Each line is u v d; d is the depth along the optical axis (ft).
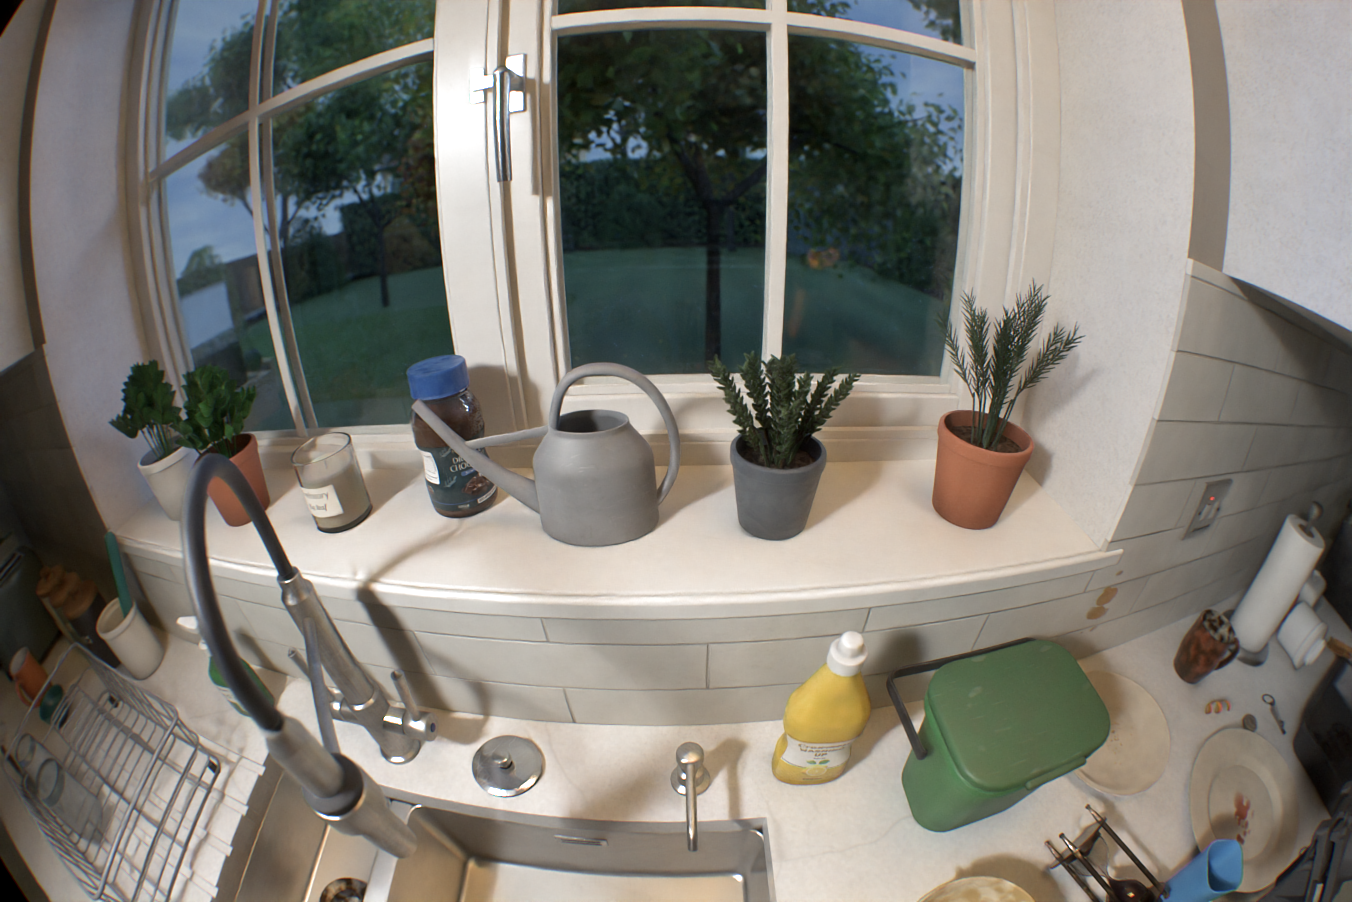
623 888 1.598
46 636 1.005
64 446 1.039
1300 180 0.459
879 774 1.442
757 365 1.447
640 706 1.620
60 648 1.091
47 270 0.730
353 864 1.315
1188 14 0.511
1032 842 1.053
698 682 1.555
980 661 1.266
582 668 1.510
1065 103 1.273
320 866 1.241
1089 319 1.453
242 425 1.444
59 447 1.038
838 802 1.363
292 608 1.044
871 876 1.096
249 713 0.496
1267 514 1.455
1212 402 1.118
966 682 1.206
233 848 0.844
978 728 1.061
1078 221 1.411
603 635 1.432
